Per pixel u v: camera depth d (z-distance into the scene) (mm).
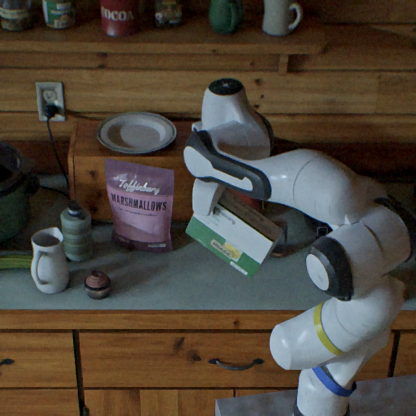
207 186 2178
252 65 2769
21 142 2891
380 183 2955
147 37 2562
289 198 1885
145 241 2657
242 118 2042
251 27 2616
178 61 2757
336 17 2688
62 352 2593
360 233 1788
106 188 2719
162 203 2589
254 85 2807
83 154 2691
